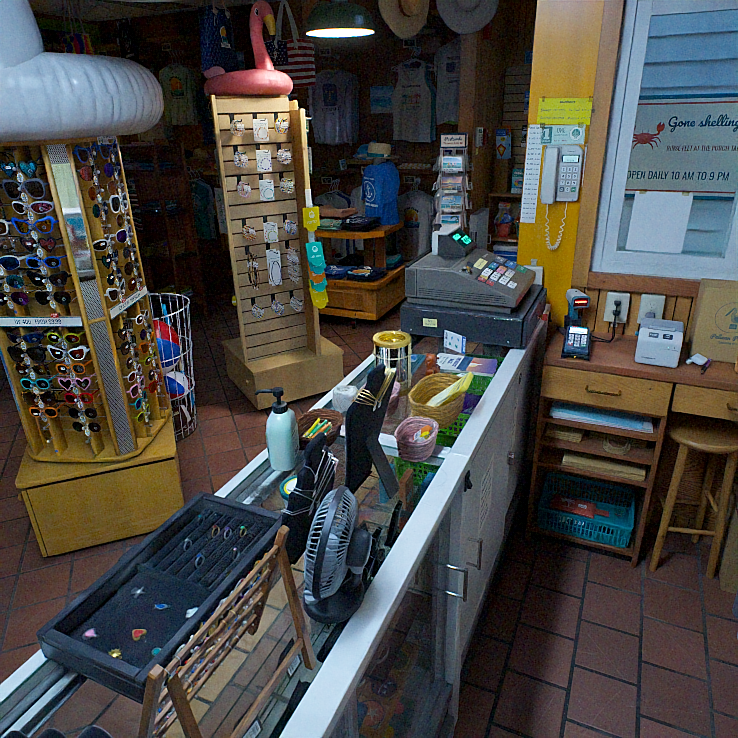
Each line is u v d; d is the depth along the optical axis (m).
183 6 6.164
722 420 2.174
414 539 1.095
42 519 2.360
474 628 1.818
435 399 1.527
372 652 0.900
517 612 2.130
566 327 2.299
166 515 2.555
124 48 5.343
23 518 2.701
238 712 1.804
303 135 3.079
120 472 2.403
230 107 2.988
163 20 6.544
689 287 2.110
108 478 2.394
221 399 3.760
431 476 1.553
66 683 0.889
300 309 3.496
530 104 2.115
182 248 4.958
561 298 2.340
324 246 5.055
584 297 2.199
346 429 1.087
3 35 1.611
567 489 2.612
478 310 1.941
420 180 6.021
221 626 0.730
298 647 0.817
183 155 4.687
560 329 2.313
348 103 5.802
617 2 1.881
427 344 4.528
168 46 6.326
